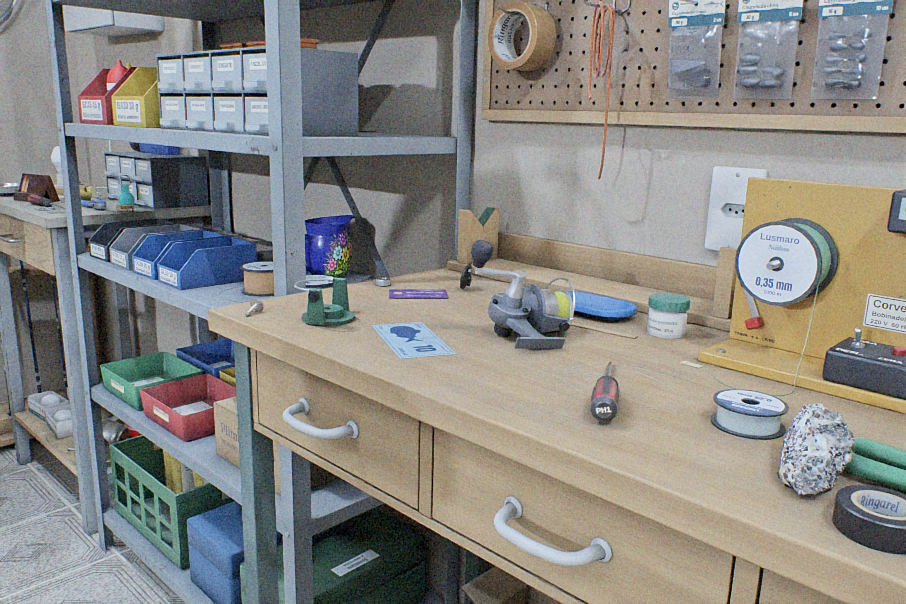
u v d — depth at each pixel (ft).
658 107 3.517
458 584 5.206
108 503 6.334
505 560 2.326
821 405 1.853
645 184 3.708
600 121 3.733
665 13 3.419
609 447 1.974
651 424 2.132
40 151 8.377
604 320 3.228
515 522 2.264
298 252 3.685
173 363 6.160
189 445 4.982
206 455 4.845
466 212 4.060
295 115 3.527
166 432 5.172
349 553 4.895
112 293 8.809
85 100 5.245
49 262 6.092
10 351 7.491
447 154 4.626
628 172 3.764
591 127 3.873
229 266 4.865
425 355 2.684
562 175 4.048
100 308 9.157
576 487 1.951
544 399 2.300
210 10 5.445
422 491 2.555
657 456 1.929
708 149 3.453
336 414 2.846
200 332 6.930
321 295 2.986
